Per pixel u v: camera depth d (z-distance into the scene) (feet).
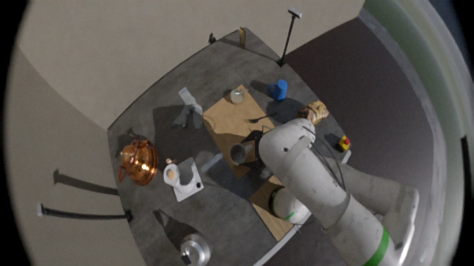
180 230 2.152
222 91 3.114
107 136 2.760
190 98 3.027
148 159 2.357
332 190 0.823
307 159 0.944
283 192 1.782
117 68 2.379
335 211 0.756
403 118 6.185
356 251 0.571
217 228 2.192
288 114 2.916
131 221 2.122
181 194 2.316
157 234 2.090
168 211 2.261
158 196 2.346
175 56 3.440
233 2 3.305
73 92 1.631
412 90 7.450
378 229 0.552
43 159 0.611
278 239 2.082
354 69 7.398
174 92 3.136
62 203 0.807
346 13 8.436
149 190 2.375
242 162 2.292
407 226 0.429
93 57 1.716
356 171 1.269
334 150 2.633
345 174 1.337
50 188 0.633
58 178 0.888
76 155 1.555
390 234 0.525
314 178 0.879
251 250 2.056
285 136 1.061
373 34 9.905
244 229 2.188
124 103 3.121
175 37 3.037
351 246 0.607
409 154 5.194
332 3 6.127
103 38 1.687
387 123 6.026
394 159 5.202
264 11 4.207
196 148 2.680
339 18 8.338
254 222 2.228
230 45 3.648
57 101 1.190
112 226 1.803
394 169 4.998
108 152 2.819
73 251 0.612
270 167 1.109
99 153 2.406
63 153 1.176
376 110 6.330
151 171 2.407
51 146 0.873
